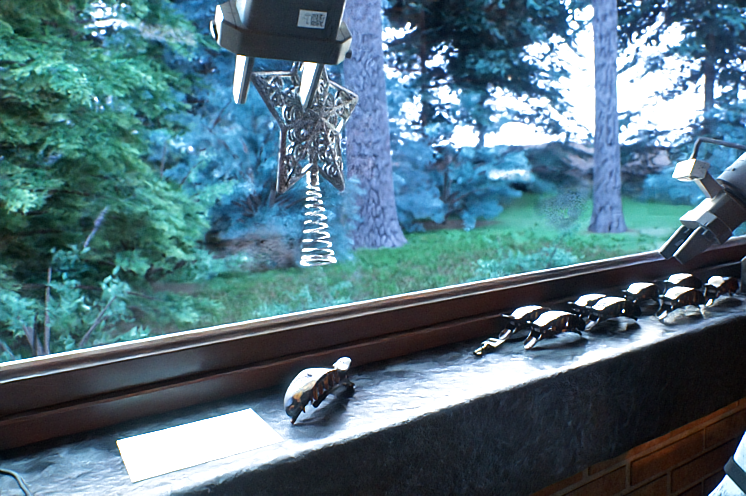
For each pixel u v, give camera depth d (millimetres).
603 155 10755
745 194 926
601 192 10864
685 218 1000
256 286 6454
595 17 10599
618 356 863
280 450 602
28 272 4891
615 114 10663
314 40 528
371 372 831
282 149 600
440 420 684
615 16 10524
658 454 1161
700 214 946
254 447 610
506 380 777
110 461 594
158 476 559
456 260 7817
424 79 16949
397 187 11322
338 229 7914
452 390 749
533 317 969
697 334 971
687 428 1215
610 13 10474
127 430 668
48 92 4275
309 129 625
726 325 1018
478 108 16293
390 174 9850
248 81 554
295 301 5669
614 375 855
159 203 4983
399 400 723
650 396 911
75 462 595
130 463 586
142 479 555
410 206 12149
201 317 5004
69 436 658
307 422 669
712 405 1013
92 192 5162
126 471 572
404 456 660
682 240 1024
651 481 1160
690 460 1235
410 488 669
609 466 1079
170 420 691
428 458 679
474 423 713
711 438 1269
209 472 563
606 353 871
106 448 624
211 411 713
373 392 753
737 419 1324
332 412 695
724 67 21583
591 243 8987
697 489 1251
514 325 971
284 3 497
